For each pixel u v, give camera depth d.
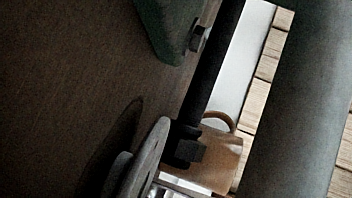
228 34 0.280
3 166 0.062
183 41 0.142
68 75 0.077
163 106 0.258
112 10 0.089
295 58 0.079
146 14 0.101
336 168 0.506
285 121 0.073
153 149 0.148
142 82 0.155
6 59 0.052
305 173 0.069
